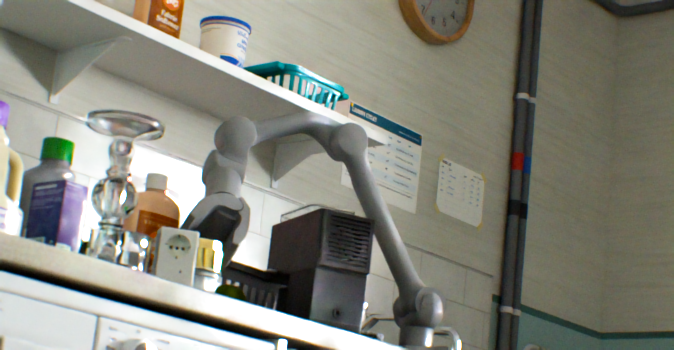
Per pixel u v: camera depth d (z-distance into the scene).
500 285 3.934
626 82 4.517
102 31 2.663
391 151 3.602
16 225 2.305
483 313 3.841
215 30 2.937
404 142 3.648
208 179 2.584
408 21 3.696
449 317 3.719
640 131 4.435
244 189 3.164
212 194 2.529
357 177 2.725
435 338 3.664
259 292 2.733
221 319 2.221
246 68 3.091
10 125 2.685
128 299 2.126
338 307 2.502
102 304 2.056
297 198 3.314
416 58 3.723
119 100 2.916
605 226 4.412
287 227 2.637
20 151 2.698
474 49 3.936
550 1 4.275
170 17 2.836
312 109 3.014
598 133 4.429
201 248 2.387
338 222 2.533
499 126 3.999
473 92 3.914
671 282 4.225
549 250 4.147
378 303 3.496
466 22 3.840
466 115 3.878
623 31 4.576
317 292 2.488
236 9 3.210
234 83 2.884
